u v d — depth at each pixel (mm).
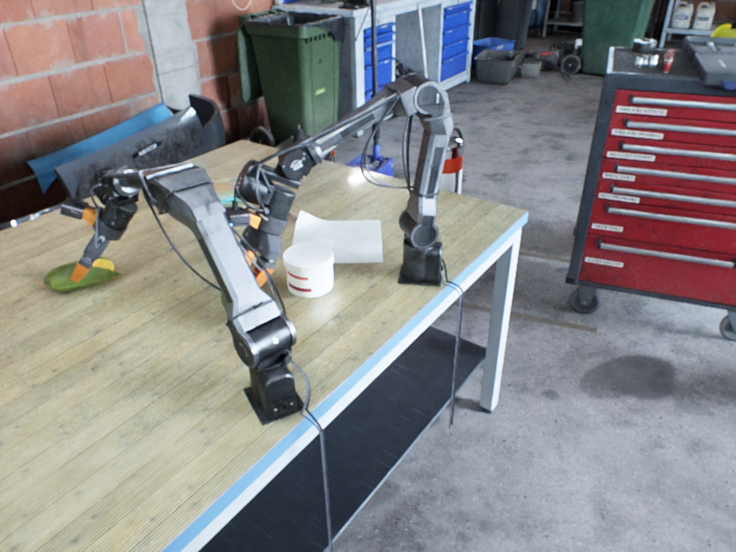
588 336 2310
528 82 5802
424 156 1165
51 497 828
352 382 1050
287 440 927
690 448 1821
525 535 1575
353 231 1510
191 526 791
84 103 3294
